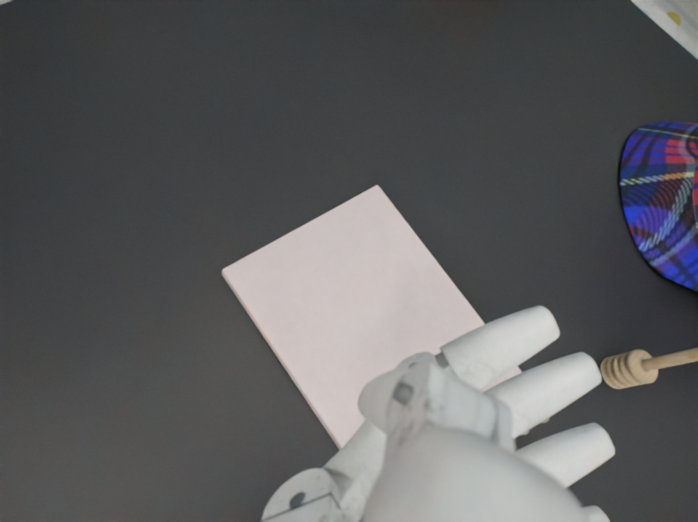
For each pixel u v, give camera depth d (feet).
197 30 1.099
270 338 0.850
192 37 1.088
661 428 1.027
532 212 1.163
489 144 1.211
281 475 0.794
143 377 0.794
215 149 0.994
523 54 1.384
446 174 1.136
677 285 1.199
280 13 1.189
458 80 1.270
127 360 0.798
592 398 1.010
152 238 0.887
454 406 0.224
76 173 0.896
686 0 1.614
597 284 1.132
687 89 1.535
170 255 0.884
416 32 1.297
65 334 0.788
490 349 0.411
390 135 1.135
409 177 1.103
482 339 0.416
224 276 0.883
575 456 0.442
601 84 1.428
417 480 0.167
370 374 0.874
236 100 1.055
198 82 1.046
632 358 0.972
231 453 0.786
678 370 1.099
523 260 1.100
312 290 0.906
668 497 0.970
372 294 0.936
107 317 0.815
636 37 1.571
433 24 1.328
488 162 1.187
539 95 1.334
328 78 1.151
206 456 0.775
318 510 0.308
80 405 0.755
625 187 1.261
